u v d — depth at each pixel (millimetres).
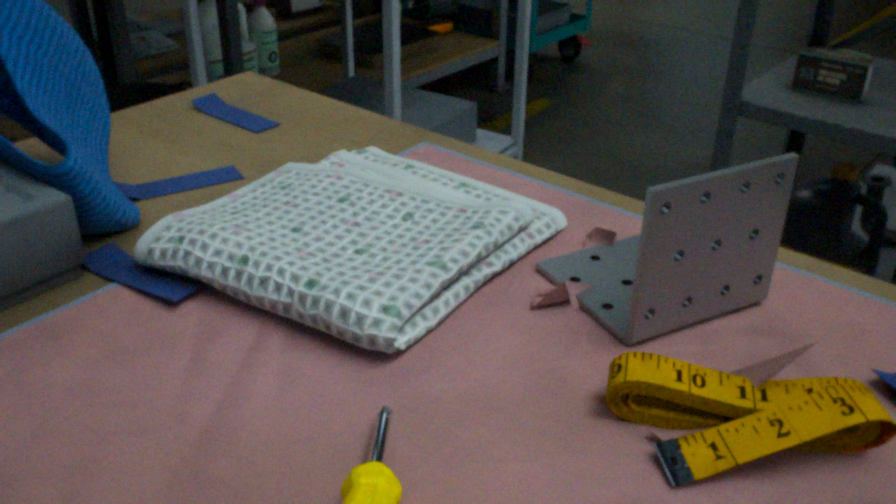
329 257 433
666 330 413
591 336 416
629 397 357
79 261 452
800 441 330
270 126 634
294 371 390
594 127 2983
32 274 434
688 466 335
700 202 383
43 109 477
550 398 377
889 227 2386
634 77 3431
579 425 363
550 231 492
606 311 426
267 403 371
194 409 367
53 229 434
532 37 3246
